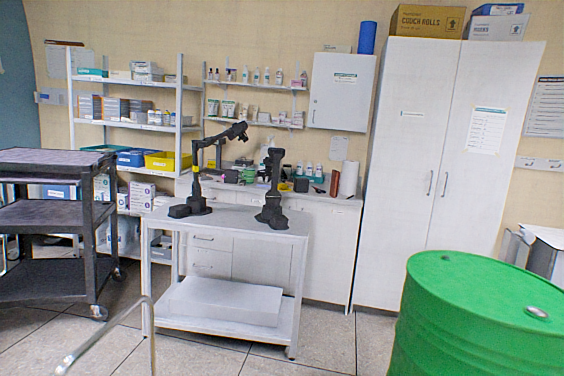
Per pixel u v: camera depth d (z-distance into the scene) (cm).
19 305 212.2
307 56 282.7
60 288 225.3
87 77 272.1
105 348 202.5
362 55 250.3
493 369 112.3
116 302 248.1
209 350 208.7
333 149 292.7
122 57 314.3
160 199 286.7
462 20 217.6
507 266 152.9
